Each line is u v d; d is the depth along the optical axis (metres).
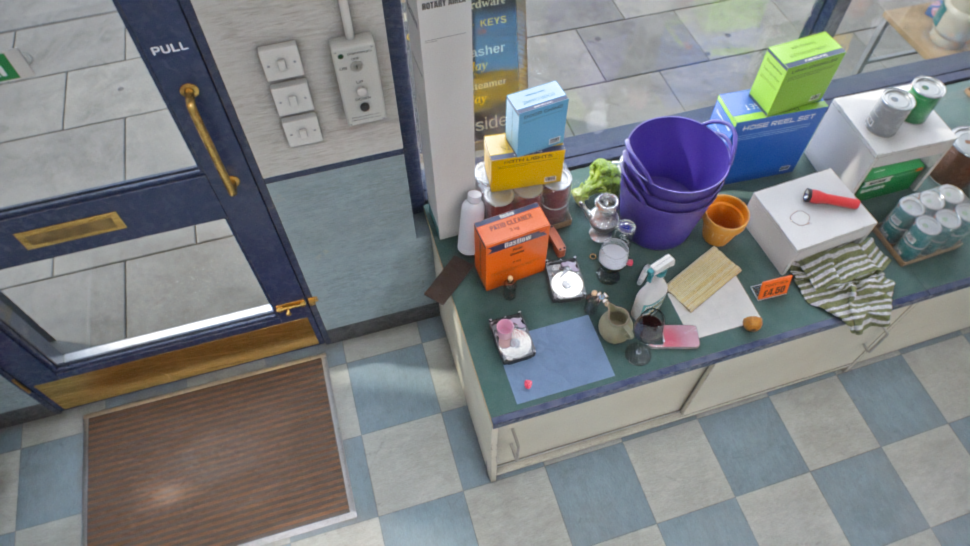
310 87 1.652
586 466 2.409
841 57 2.004
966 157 2.236
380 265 2.341
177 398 2.530
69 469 2.382
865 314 2.047
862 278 2.116
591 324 2.045
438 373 2.603
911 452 2.443
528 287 2.115
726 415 2.518
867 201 2.319
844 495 2.357
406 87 1.871
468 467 2.404
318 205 2.002
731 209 2.185
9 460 2.396
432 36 1.560
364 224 2.137
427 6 1.492
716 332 2.033
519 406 1.899
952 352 2.668
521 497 2.347
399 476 2.384
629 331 1.934
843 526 2.298
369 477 2.381
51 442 2.435
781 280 2.058
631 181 1.974
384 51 1.631
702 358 1.985
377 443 2.449
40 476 2.367
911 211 2.105
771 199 2.139
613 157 2.409
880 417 2.517
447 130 1.822
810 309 2.080
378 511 2.317
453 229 2.191
